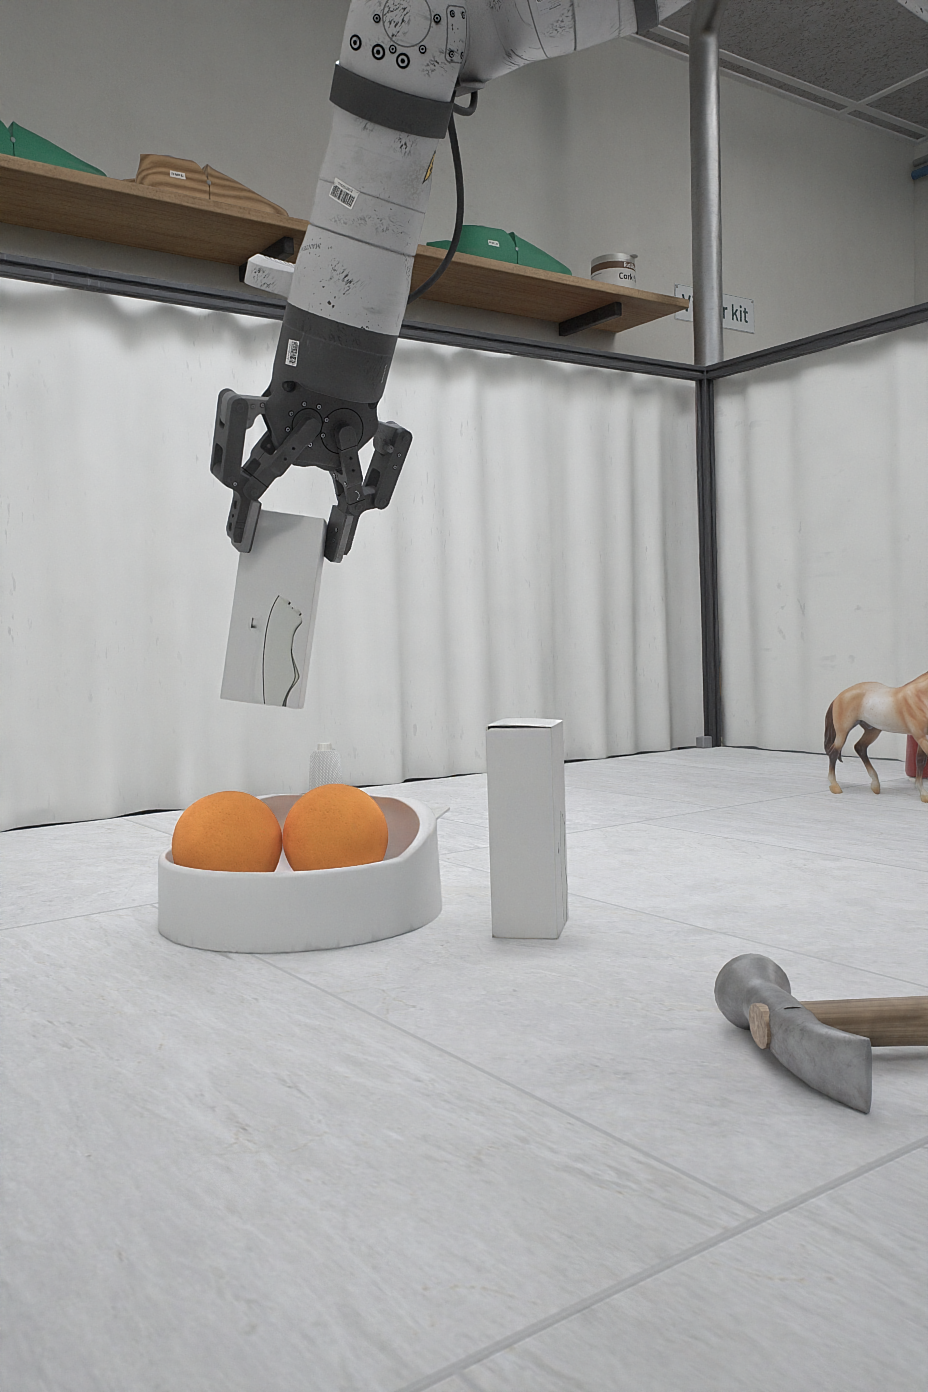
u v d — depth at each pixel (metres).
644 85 2.808
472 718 1.585
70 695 1.268
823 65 2.948
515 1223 0.378
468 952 0.696
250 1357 0.314
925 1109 0.457
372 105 0.666
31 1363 0.316
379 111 0.667
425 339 1.510
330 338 0.718
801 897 0.811
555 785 0.724
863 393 1.618
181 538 1.337
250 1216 0.389
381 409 1.492
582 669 1.716
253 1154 0.435
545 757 0.714
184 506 1.341
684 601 1.851
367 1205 0.393
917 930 0.717
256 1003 0.613
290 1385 0.302
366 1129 0.453
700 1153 0.423
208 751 1.376
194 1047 0.550
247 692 0.790
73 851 1.087
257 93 2.214
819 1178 0.403
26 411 1.250
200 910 0.724
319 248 0.708
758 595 1.780
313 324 0.718
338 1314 0.332
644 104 2.809
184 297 1.305
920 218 3.447
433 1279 0.347
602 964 0.663
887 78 3.034
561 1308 0.331
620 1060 0.516
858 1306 0.329
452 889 0.869
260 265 0.758
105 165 2.046
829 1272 0.346
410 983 0.638
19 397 1.246
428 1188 0.403
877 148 3.350
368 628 1.492
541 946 0.704
